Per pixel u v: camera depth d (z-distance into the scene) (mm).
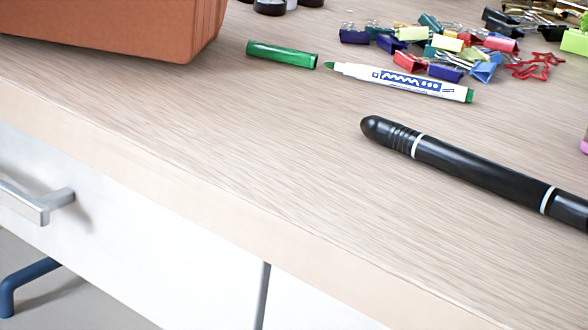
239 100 422
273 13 556
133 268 467
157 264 452
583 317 289
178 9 422
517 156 405
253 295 413
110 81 422
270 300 407
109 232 469
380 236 320
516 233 336
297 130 398
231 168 354
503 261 316
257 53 477
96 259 486
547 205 347
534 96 485
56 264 953
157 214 438
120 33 432
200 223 354
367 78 466
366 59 505
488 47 506
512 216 349
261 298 414
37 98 395
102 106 393
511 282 303
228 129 389
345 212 333
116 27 431
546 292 300
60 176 481
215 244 418
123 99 404
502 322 280
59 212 493
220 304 431
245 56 481
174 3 421
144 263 459
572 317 288
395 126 387
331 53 506
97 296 977
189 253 433
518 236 334
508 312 286
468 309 285
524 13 643
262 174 353
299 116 414
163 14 424
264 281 409
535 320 284
